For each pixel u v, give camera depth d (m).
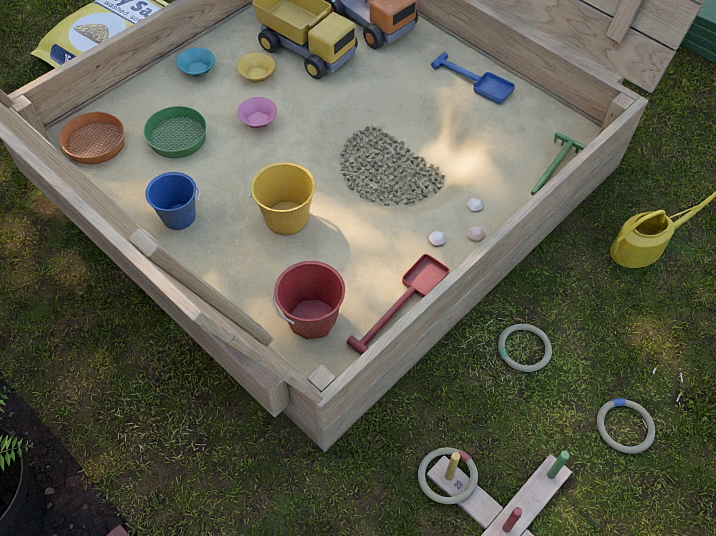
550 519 1.619
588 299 1.924
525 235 1.855
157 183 1.851
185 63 2.199
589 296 1.929
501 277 1.934
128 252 0.956
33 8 2.525
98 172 1.986
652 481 1.667
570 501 1.640
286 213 1.775
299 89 2.167
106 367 1.800
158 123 2.077
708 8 2.378
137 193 1.948
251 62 2.200
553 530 1.606
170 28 2.175
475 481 1.628
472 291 1.802
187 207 1.816
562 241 2.024
